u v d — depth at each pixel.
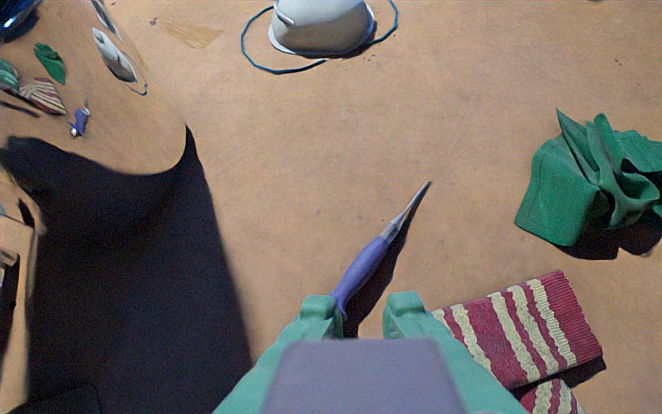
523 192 0.290
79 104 0.208
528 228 0.275
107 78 0.224
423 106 0.338
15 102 0.175
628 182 0.257
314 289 0.278
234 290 0.285
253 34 0.411
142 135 0.269
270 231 0.303
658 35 0.346
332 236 0.295
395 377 0.057
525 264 0.266
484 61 0.354
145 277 0.299
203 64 0.400
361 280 0.260
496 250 0.273
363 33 0.386
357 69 0.367
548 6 0.382
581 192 0.246
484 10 0.387
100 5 0.221
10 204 0.222
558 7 0.379
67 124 0.206
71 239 0.284
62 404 0.247
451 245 0.280
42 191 0.222
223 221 0.312
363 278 0.261
